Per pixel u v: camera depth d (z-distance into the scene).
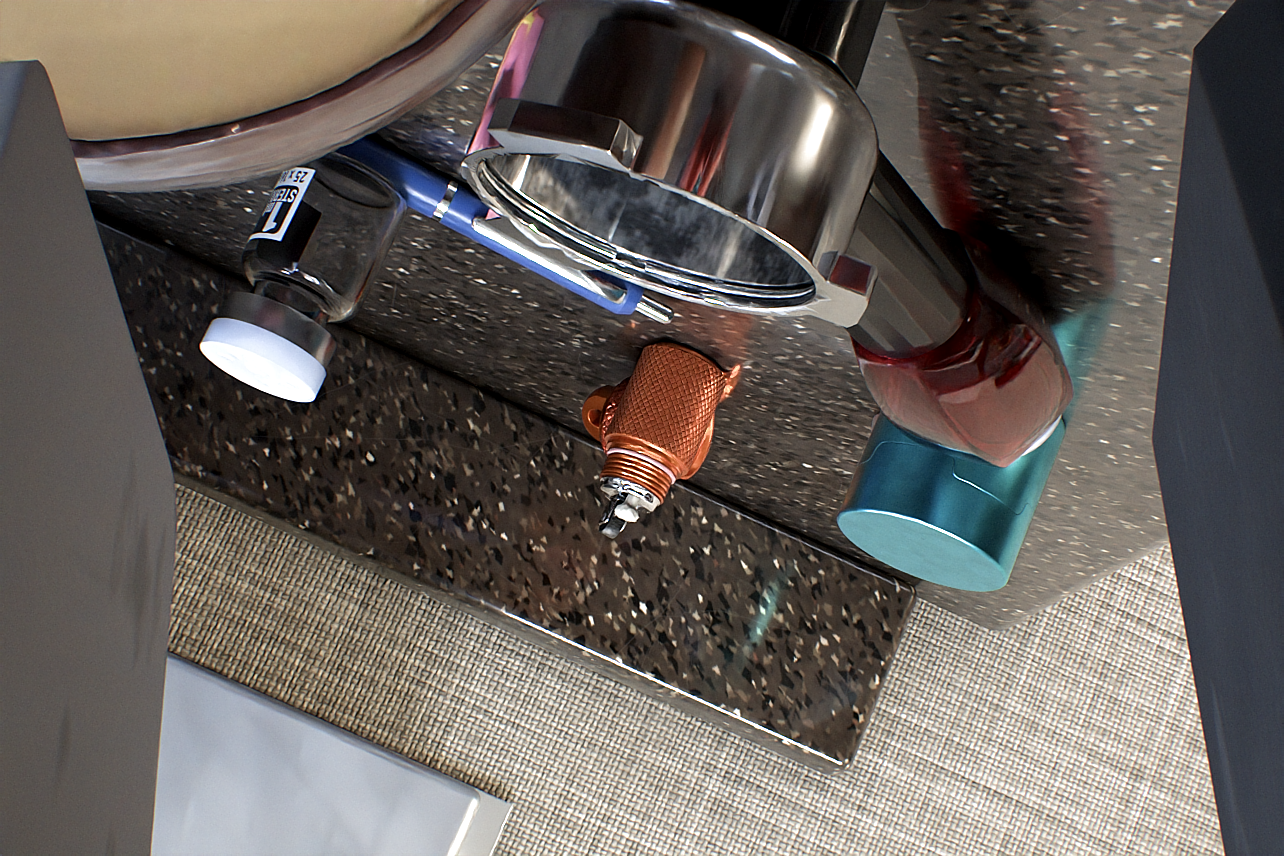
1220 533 0.075
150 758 0.083
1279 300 0.065
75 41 0.297
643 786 0.738
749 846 0.739
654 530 0.735
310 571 0.734
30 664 0.070
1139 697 0.771
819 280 0.396
